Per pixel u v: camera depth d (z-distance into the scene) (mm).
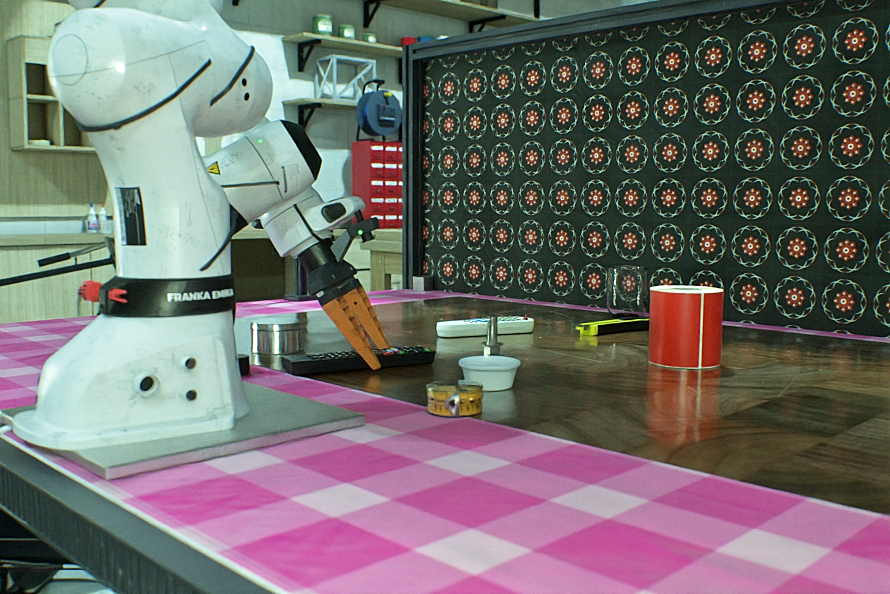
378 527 615
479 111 2135
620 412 955
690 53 1728
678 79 1751
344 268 1220
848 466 756
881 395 1041
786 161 1607
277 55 4961
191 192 829
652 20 1738
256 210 1082
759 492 692
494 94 2098
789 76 1591
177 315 828
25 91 3853
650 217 1819
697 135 1730
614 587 519
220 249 860
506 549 577
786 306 1626
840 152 1536
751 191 1659
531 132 2026
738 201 1679
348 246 1199
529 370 1193
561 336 1500
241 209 1067
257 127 1110
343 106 5133
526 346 1393
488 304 1968
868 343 1435
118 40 746
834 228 1553
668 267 1798
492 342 1317
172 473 734
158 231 824
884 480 717
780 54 1600
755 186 1653
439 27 5773
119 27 750
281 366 1213
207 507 652
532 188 2036
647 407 978
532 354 1320
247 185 1054
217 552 568
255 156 1063
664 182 1790
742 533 605
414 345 1398
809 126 1572
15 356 1280
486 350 1320
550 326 1621
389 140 5562
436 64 2228
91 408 782
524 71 2028
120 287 829
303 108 5044
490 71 2101
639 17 1758
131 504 657
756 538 596
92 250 3483
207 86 835
